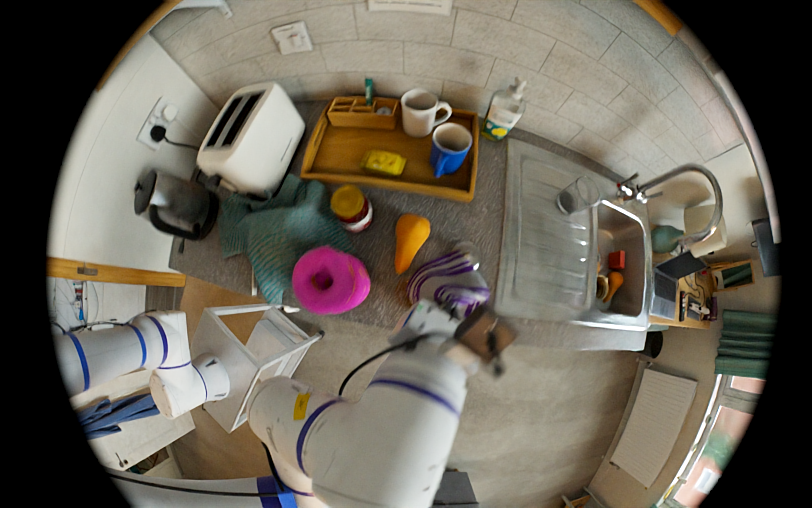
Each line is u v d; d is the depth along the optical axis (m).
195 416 1.197
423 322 0.253
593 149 0.485
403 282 0.473
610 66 0.214
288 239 0.360
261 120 0.319
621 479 0.917
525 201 0.502
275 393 0.199
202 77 0.309
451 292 0.358
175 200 0.317
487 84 0.402
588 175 0.513
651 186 0.379
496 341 0.185
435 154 0.424
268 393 0.199
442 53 0.338
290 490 0.151
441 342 0.249
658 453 0.676
